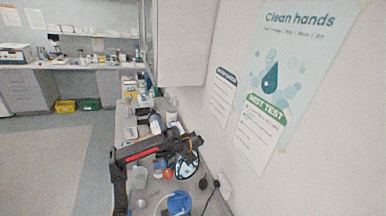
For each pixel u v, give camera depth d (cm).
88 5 277.8
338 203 39.4
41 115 289.5
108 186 189.3
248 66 64.1
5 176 186.6
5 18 253.3
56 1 262.4
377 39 30.9
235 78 72.4
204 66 96.0
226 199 84.2
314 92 42.2
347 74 35.6
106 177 198.9
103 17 293.1
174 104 163.2
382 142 31.5
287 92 49.3
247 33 63.2
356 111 34.7
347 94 35.9
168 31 79.5
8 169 194.3
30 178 187.6
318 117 41.9
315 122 42.7
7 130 249.2
